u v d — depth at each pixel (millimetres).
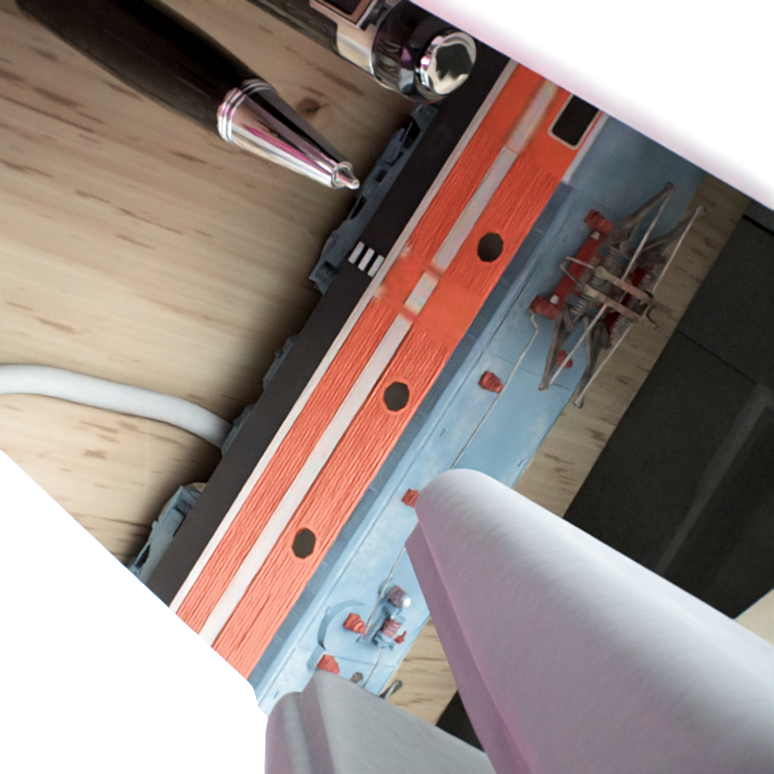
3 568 221
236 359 371
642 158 341
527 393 353
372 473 344
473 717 55
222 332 365
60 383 337
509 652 53
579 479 473
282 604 348
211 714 207
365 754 64
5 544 224
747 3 151
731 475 1618
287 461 354
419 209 351
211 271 355
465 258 343
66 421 349
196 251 350
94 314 341
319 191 363
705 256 461
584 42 141
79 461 357
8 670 211
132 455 365
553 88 342
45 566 221
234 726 206
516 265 338
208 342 364
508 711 52
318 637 348
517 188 341
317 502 349
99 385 345
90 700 208
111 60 281
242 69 270
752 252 1631
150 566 369
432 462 345
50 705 208
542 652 52
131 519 374
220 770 202
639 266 352
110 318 344
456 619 59
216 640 354
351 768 62
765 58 157
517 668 53
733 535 1602
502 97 347
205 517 362
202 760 203
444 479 65
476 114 349
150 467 370
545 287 341
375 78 242
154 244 342
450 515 63
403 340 347
